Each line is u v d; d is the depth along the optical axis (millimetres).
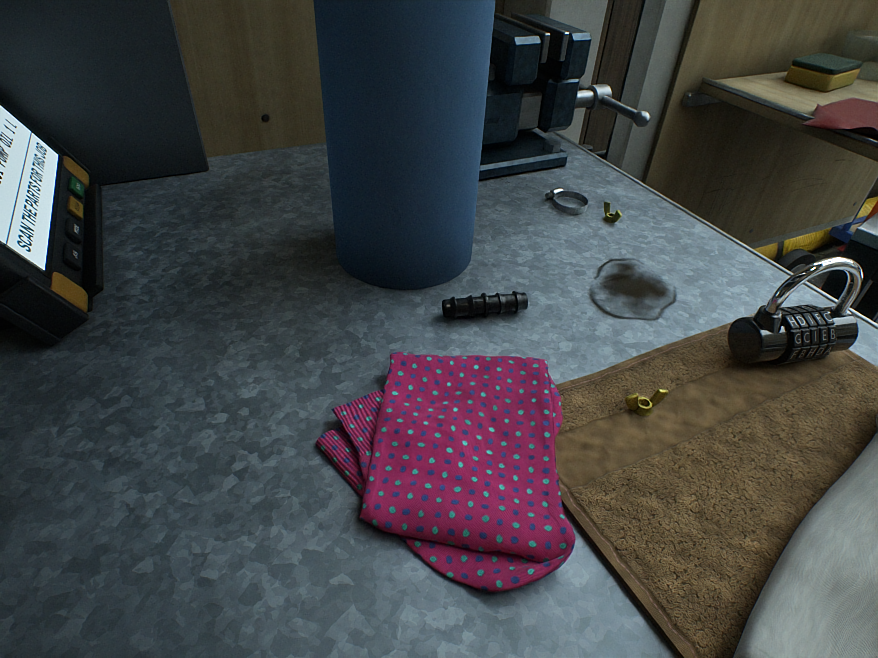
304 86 679
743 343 348
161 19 466
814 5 839
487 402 314
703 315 406
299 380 337
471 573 244
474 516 253
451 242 403
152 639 222
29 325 334
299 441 301
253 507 269
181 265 426
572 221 509
